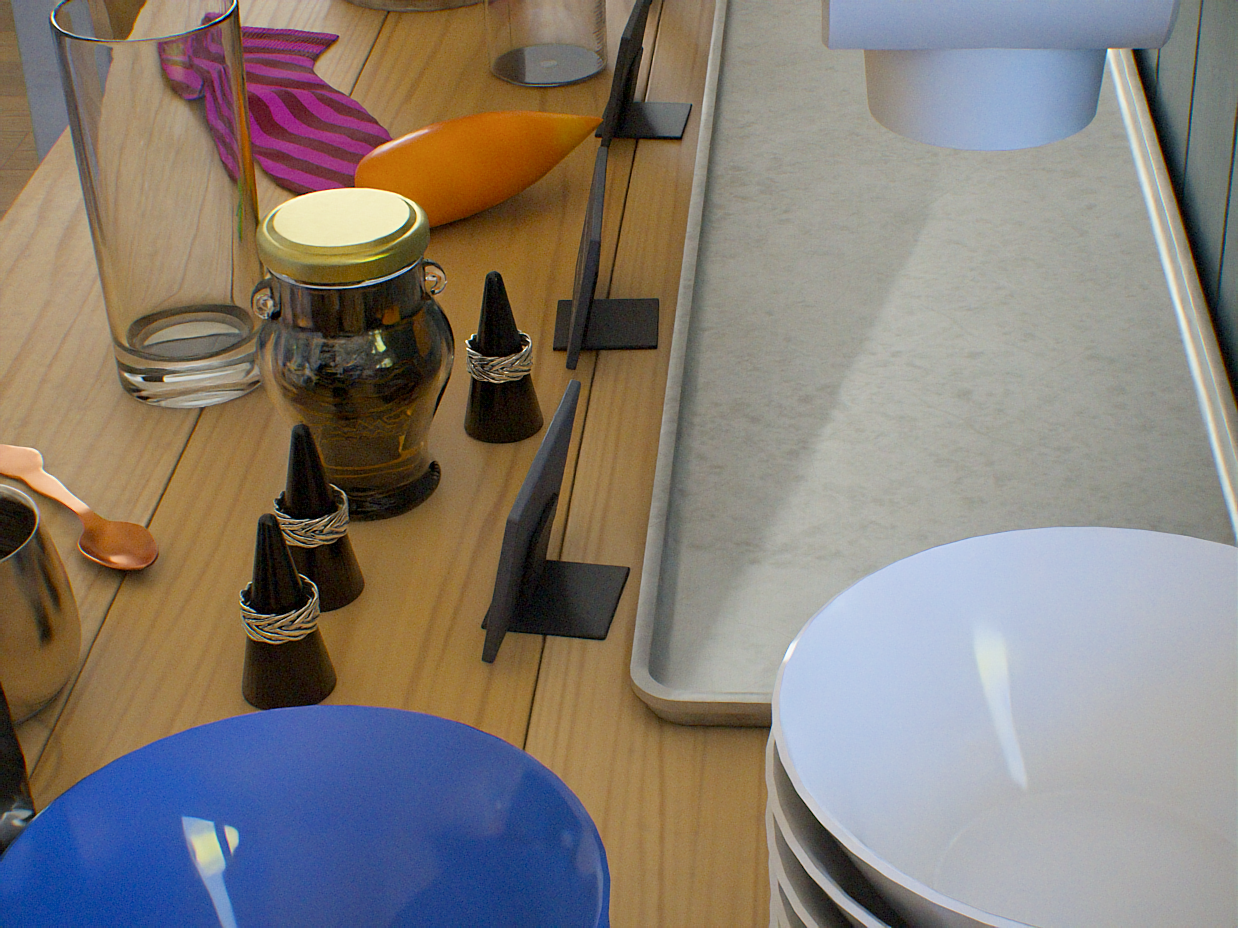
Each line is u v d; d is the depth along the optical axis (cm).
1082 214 96.8
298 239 74.1
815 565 75.0
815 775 46.7
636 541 77.3
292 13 121.9
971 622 52.2
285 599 68.6
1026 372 85.4
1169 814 51.7
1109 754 52.4
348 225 74.9
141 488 81.3
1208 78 90.6
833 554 75.5
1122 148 102.4
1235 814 50.9
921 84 61.2
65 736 69.2
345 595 74.4
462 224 98.9
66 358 89.7
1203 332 85.5
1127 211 96.9
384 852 56.8
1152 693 52.3
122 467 82.5
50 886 53.3
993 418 82.6
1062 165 101.1
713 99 106.2
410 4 121.2
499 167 97.3
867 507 77.8
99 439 84.3
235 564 76.9
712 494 78.9
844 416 83.1
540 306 92.1
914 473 79.6
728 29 116.2
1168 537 52.3
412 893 56.5
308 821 57.0
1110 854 50.6
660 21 119.1
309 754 57.0
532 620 73.2
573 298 90.4
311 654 69.6
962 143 61.6
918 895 42.6
